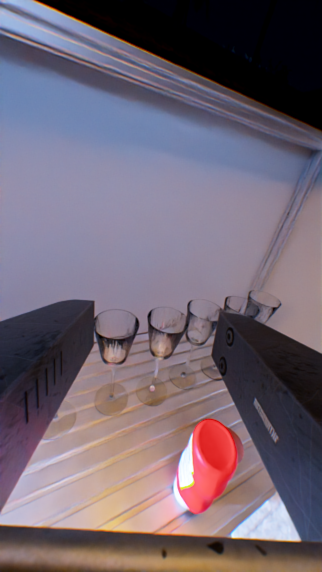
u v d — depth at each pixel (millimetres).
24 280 397
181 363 544
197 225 496
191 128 378
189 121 371
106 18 1996
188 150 397
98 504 293
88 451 345
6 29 225
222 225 528
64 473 316
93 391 437
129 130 341
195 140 392
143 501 304
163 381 486
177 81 315
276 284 669
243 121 400
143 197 408
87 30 247
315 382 53
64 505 287
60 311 83
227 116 383
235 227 550
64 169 332
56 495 294
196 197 456
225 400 465
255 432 61
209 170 436
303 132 456
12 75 260
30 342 59
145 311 575
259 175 495
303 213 578
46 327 68
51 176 330
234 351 80
